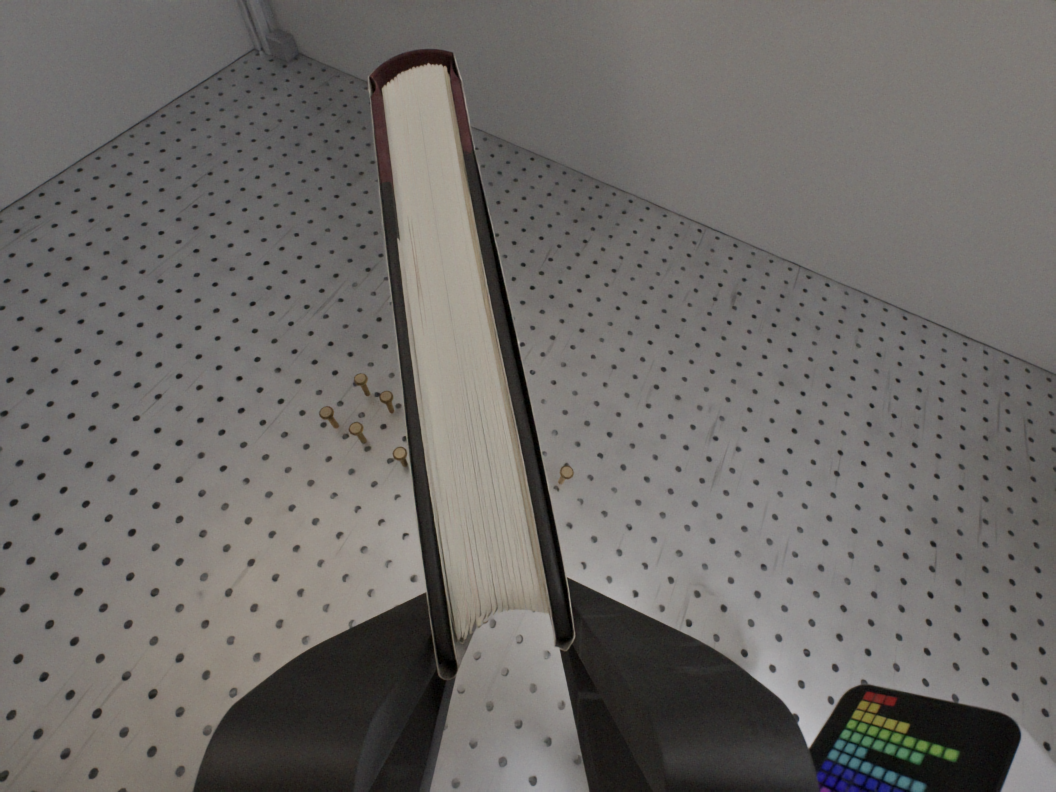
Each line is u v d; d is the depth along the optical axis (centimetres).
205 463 41.5
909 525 45.5
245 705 6.1
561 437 46.1
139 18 55.2
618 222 60.6
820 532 44.3
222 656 35.2
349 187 58.7
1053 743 38.1
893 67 41.0
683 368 51.2
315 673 7.1
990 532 46.0
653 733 5.9
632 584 40.5
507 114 62.2
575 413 47.4
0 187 50.8
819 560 43.0
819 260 58.4
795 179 52.1
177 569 37.5
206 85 64.8
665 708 6.2
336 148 61.7
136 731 32.7
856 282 58.4
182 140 59.5
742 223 59.2
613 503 43.6
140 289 49.0
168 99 62.1
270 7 66.0
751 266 59.3
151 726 32.9
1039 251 46.9
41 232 51.0
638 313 54.1
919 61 39.9
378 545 39.9
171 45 59.5
